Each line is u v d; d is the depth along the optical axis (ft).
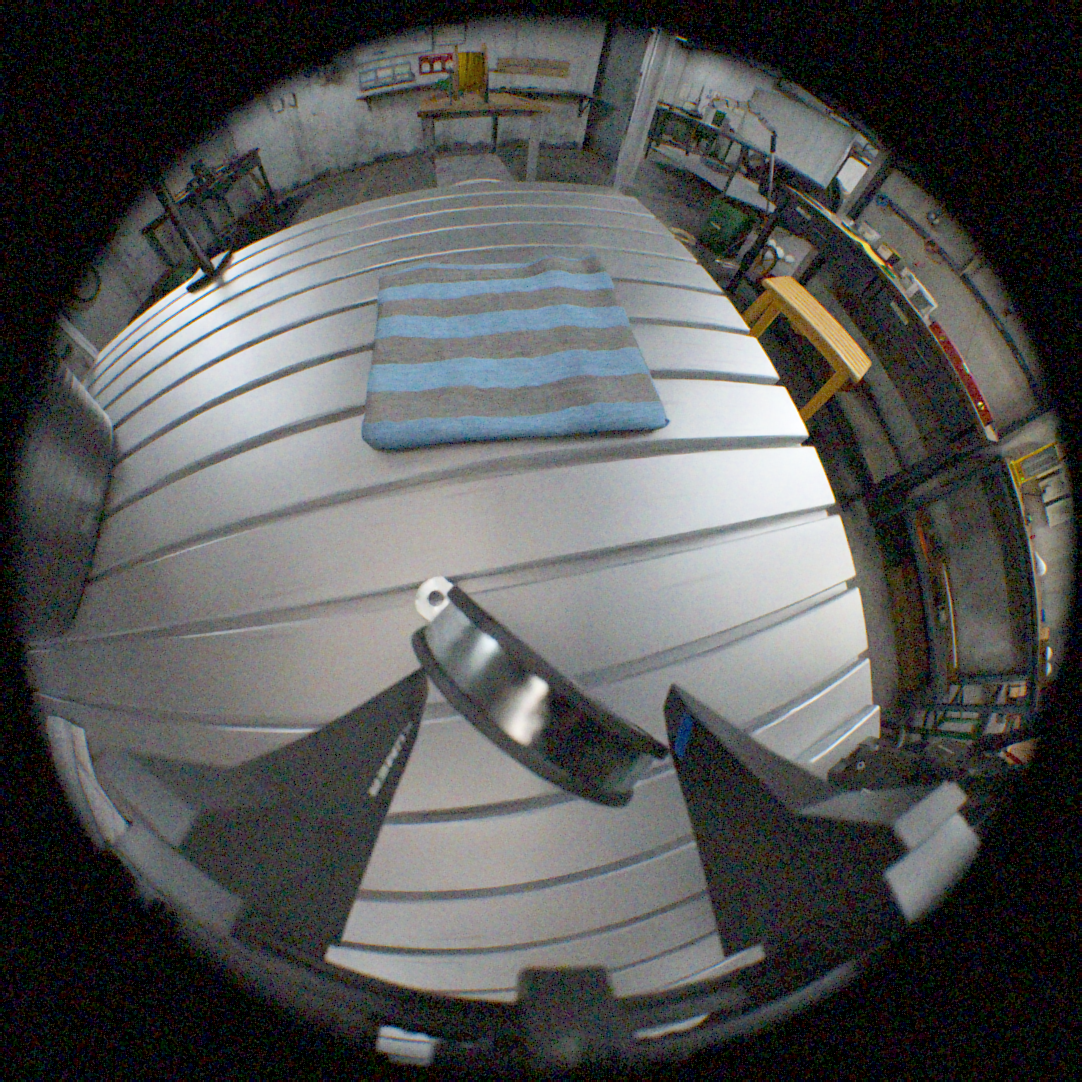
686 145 8.665
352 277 0.685
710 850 0.182
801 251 6.966
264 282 0.687
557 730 0.227
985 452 1.974
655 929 0.386
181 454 0.524
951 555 2.963
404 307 0.603
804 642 0.555
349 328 0.633
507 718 0.230
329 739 0.175
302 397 0.581
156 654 0.416
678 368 0.678
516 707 0.232
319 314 0.647
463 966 0.332
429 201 0.830
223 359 0.614
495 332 0.623
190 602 0.458
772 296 2.385
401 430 0.533
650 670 0.539
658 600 0.548
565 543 0.556
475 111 2.071
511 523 0.556
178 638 0.437
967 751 0.184
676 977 0.332
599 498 0.580
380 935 0.337
